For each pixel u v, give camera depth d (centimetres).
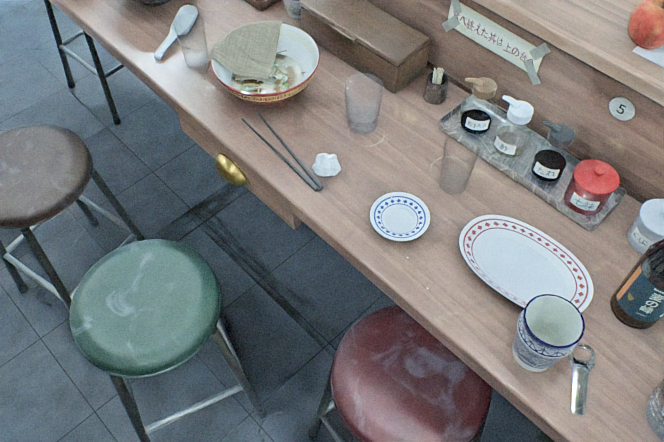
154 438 164.3
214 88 123.6
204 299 127.0
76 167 148.2
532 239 100.5
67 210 208.1
